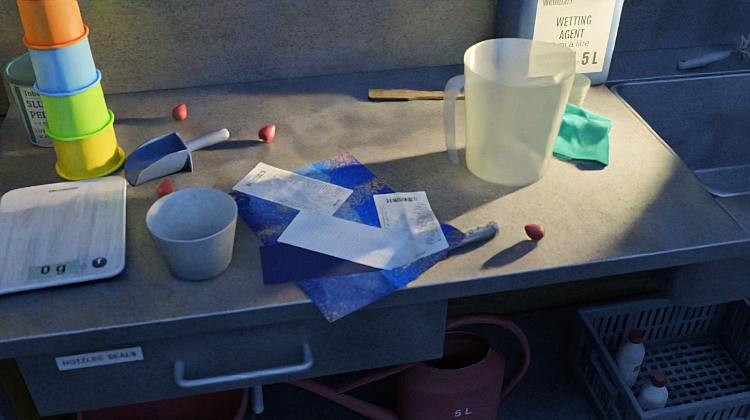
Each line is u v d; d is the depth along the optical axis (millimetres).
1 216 984
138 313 868
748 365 1670
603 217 1029
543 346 1772
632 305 1646
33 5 934
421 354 1007
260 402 1338
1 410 925
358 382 1432
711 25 1474
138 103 1273
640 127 1230
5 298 883
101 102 1054
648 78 1379
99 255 923
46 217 983
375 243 974
